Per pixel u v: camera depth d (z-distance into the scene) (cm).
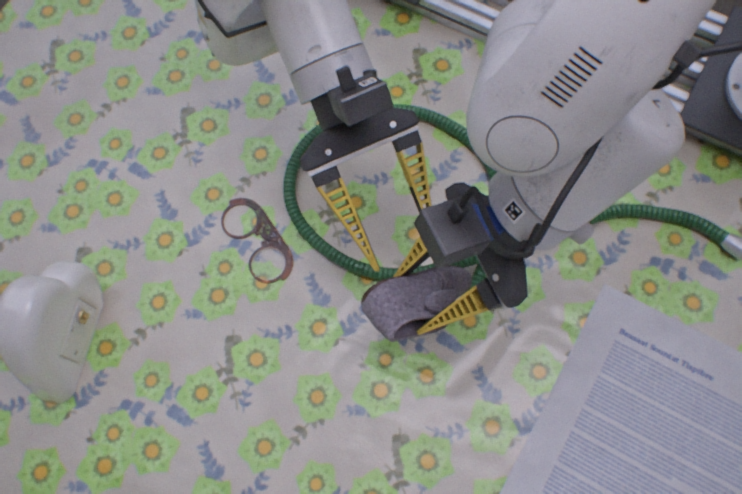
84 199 82.6
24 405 74.8
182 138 84.6
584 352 73.5
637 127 43.8
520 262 56.5
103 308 78.0
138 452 72.6
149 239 80.4
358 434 72.0
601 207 49.3
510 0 87.1
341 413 72.8
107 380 75.2
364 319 75.9
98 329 77.2
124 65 88.5
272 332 76.0
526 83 38.0
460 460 70.6
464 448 71.0
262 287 77.8
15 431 74.0
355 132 63.4
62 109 86.8
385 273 75.9
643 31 34.9
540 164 41.6
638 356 73.0
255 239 79.7
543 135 39.7
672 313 74.4
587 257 76.9
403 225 79.3
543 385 72.6
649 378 72.2
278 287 77.7
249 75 87.0
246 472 71.3
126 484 71.6
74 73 88.5
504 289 56.4
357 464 71.0
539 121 39.1
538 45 36.7
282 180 82.0
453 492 69.6
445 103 84.2
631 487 68.9
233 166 82.9
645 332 73.8
